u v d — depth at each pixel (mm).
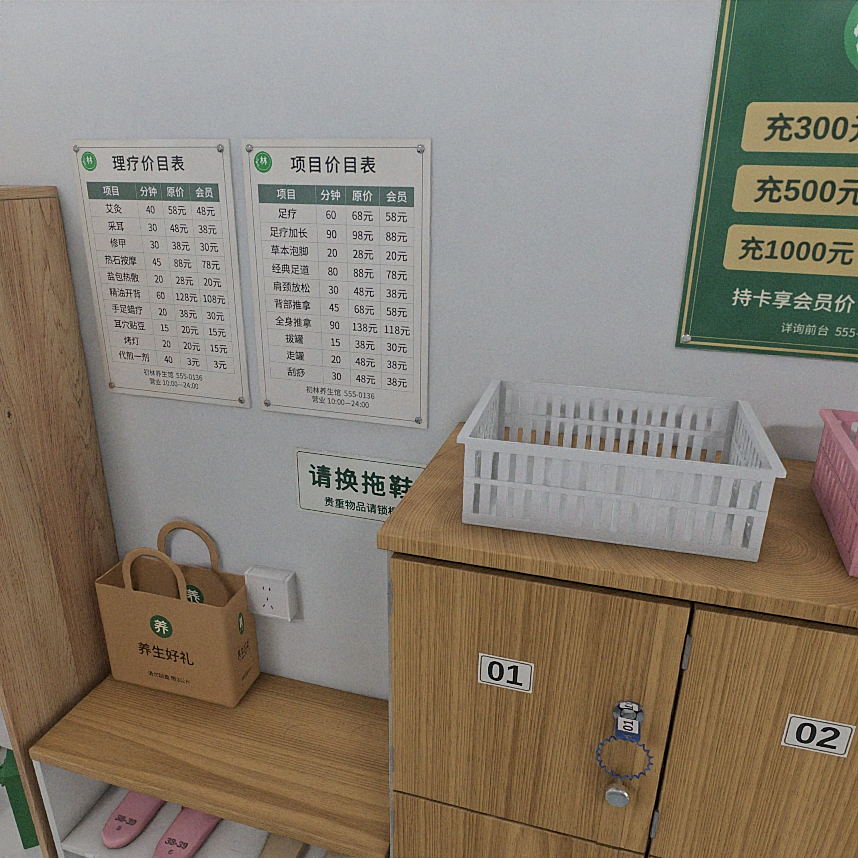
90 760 1149
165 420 1226
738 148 831
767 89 802
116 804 1322
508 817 824
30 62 1065
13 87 1088
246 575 1250
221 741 1193
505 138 907
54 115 1084
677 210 877
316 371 1100
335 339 1072
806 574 665
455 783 830
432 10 879
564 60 856
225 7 952
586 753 758
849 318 858
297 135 984
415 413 1076
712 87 817
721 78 811
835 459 763
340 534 1201
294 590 1262
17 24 1049
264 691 1310
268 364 1121
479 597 729
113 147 1069
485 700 773
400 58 910
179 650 1254
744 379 924
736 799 723
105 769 1132
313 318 1070
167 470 1264
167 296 1132
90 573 1297
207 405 1189
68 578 1244
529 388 908
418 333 1029
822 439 830
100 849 1232
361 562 1208
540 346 988
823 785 688
